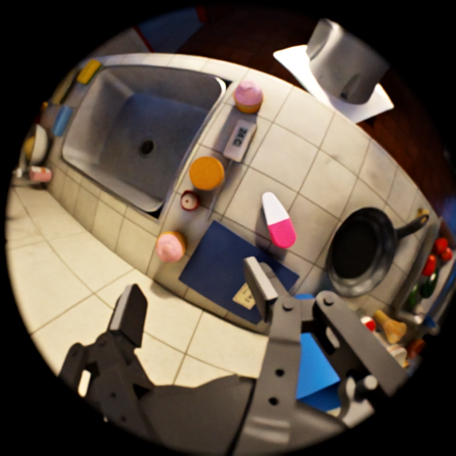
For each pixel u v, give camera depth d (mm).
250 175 290
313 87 313
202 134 282
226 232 292
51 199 322
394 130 920
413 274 270
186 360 199
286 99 256
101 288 231
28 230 179
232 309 318
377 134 960
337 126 256
